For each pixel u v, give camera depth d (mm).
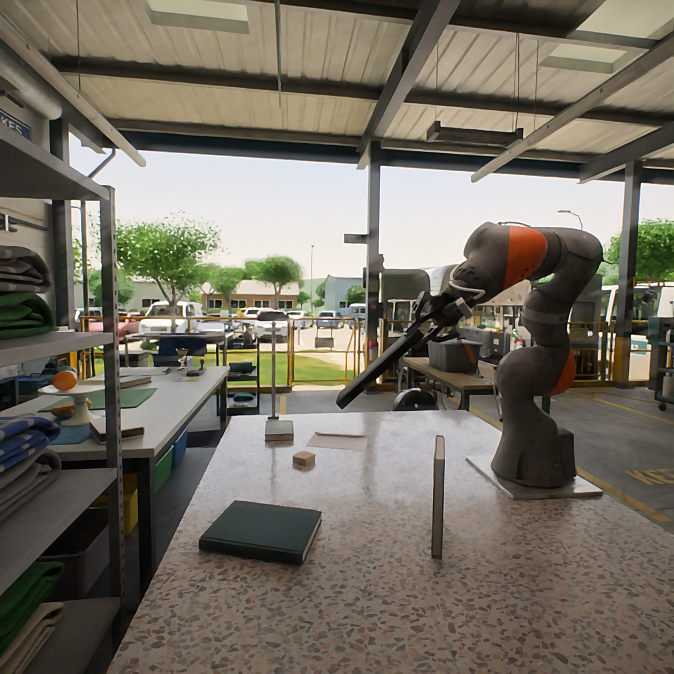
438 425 1859
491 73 4570
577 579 820
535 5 3509
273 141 6338
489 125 5854
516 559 882
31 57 2566
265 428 1688
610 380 6328
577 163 7130
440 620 709
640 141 5916
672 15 3769
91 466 1140
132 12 3675
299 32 3896
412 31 3642
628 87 4795
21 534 739
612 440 3741
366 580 808
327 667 614
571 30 3797
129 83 4873
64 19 3749
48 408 1520
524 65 4386
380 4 3520
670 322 5901
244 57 4304
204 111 5530
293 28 3840
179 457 2332
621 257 6165
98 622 982
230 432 1720
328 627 690
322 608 733
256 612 721
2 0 3518
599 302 6375
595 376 6452
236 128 6052
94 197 956
